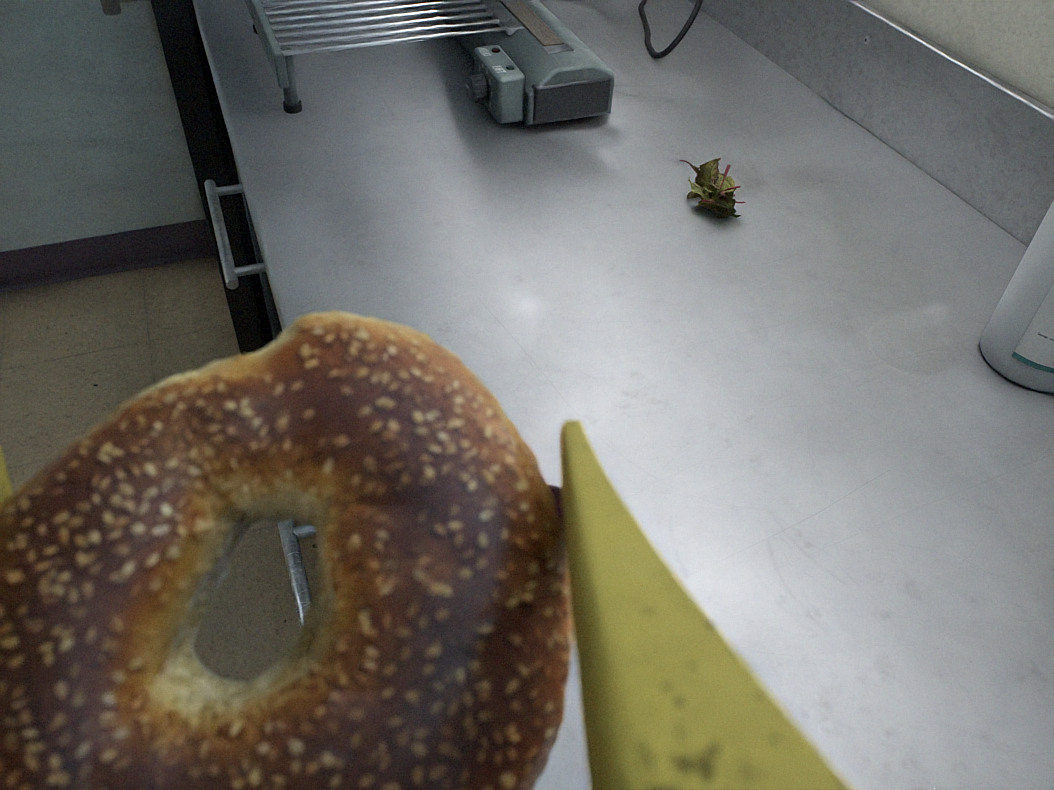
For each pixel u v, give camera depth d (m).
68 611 0.123
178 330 1.964
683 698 0.071
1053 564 0.483
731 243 0.705
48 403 1.781
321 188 0.744
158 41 1.814
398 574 0.128
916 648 0.441
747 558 0.478
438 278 0.656
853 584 0.468
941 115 0.775
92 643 0.123
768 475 0.523
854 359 0.605
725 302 0.647
